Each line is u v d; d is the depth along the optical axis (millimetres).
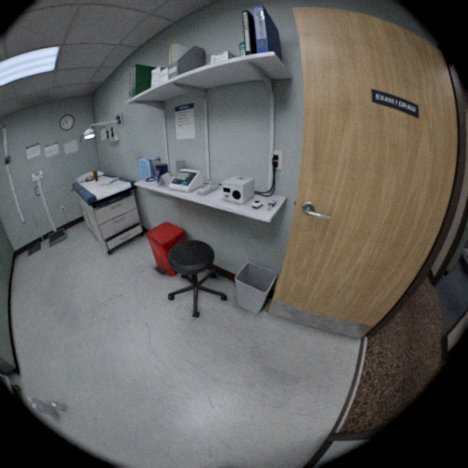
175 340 1002
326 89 499
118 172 2294
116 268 1680
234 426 388
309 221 775
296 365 745
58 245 1950
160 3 536
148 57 1160
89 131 1219
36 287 1113
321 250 783
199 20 751
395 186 458
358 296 708
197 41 857
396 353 426
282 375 699
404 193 434
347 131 524
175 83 799
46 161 1862
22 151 1384
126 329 1028
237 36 709
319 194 701
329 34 348
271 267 1246
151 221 2130
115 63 1363
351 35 287
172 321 1158
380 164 480
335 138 568
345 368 583
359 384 400
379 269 595
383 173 482
